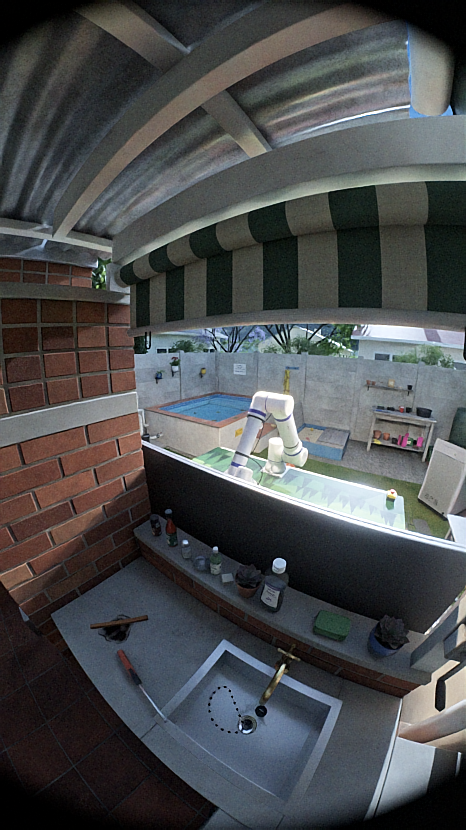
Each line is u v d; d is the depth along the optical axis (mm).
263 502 731
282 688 464
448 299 261
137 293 704
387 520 1276
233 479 823
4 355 484
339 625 479
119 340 782
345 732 274
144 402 4922
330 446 3935
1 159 258
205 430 3890
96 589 777
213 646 595
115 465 849
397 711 284
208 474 862
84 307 649
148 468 1129
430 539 441
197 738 352
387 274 311
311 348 7332
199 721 409
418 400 3857
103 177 321
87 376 709
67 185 432
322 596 653
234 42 98
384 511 1369
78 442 712
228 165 467
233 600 634
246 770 252
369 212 260
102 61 128
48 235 601
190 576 749
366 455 4049
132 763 407
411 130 163
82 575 743
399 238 280
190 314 588
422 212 215
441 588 402
